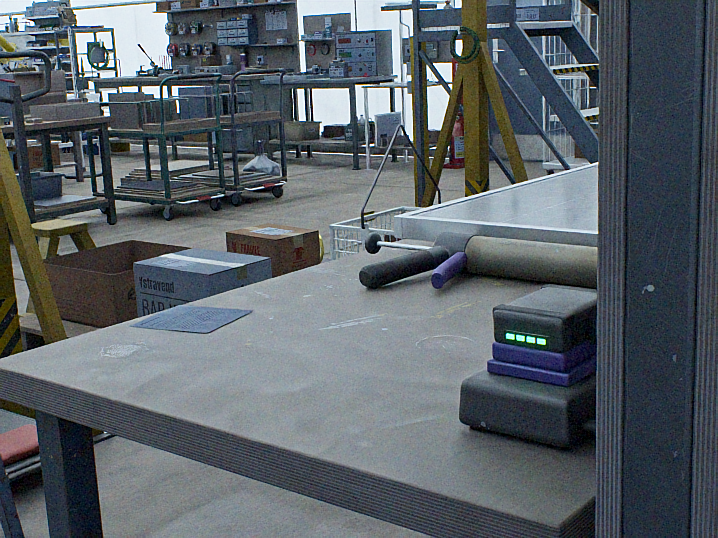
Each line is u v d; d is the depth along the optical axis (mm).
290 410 963
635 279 608
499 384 868
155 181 7892
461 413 891
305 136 10168
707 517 611
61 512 1190
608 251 617
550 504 748
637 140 590
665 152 581
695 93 565
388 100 10605
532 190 1837
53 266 4151
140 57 12882
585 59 6021
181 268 3548
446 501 773
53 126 6739
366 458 845
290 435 902
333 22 10388
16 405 3385
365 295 1384
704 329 589
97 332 1262
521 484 783
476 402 879
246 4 10774
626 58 587
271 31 10911
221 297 1409
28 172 4565
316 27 10539
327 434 900
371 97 10733
